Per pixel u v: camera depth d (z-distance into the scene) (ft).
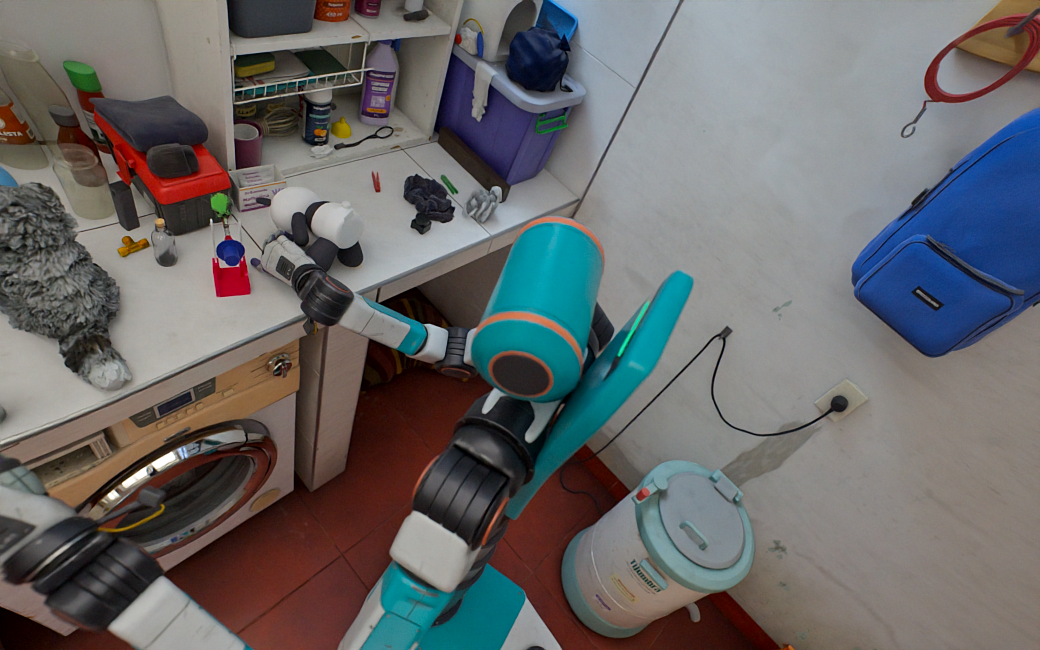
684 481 4.998
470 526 2.062
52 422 2.637
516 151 4.796
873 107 3.511
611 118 4.856
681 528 4.663
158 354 3.026
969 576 4.354
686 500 4.867
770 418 4.993
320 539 5.573
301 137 4.525
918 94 3.339
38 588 1.937
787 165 4.029
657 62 4.373
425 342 3.656
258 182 3.889
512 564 6.057
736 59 3.964
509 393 2.070
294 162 4.304
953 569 4.404
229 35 3.309
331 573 5.409
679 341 5.325
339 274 3.820
